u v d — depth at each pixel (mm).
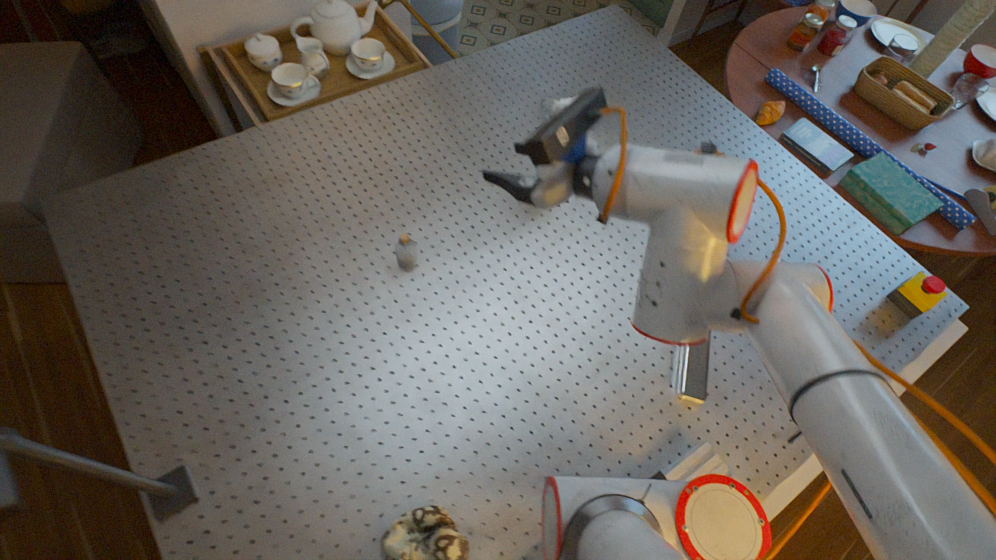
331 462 832
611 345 991
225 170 1100
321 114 1211
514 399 917
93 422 1611
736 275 506
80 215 1009
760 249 1148
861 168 1385
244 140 1147
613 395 941
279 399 873
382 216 1084
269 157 1130
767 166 1284
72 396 1643
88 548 1447
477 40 2755
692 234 477
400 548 749
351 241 1045
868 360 462
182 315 929
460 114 1260
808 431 416
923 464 345
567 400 926
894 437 363
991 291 2266
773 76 1586
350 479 823
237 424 846
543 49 1421
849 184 1405
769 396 973
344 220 1075
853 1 1813
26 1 2527
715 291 500
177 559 745
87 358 1707
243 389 875
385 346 941
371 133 1198
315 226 1054
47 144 1604
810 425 412
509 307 1008
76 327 1755
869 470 358
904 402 1948
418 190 1129
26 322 1745
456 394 910
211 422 843
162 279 960
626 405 934
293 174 1114
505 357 955
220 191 1072
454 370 932
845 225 1212
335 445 846
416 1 1989
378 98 1257
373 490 818
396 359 931
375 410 881
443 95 1287
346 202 1092
